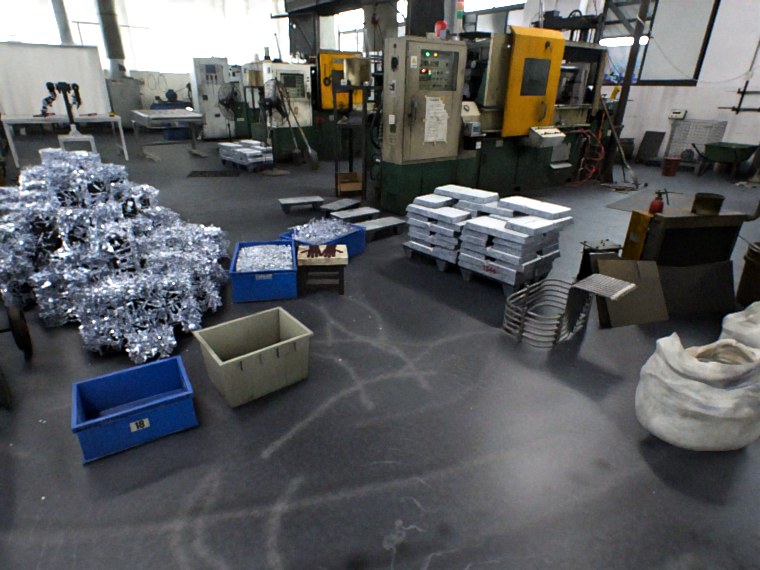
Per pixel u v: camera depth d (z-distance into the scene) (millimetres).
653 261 2772
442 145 4778
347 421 1857
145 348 2164
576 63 6171
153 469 1614
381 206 5028
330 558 1321
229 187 5984
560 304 2896
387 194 4891
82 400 1822
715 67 7623
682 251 2815
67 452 1683
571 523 1441
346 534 1392
